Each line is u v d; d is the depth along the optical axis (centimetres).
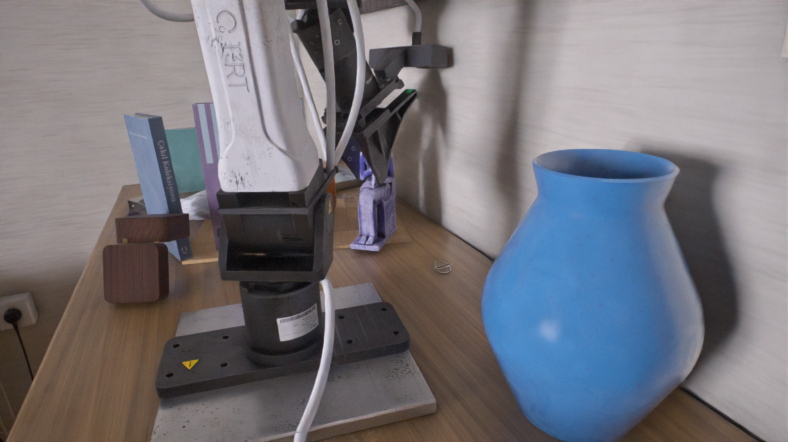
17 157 122.6
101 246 67.5
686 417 33.4
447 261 59.0
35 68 118.5
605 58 38.6
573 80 42.3
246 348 38.1
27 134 122.0
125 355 42.7
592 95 40.5
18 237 128.1
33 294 133.7
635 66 36.1
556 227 27.9
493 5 51.3
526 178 50.8
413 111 74.4
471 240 63.9
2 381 137.3
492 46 52.6
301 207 34.6
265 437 31.5
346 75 55.3
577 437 30.7
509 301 29.3
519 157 51.4
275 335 36.6
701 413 33.6
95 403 36.8
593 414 28.3
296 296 36.2
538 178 29.0
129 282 50.4
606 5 37.7
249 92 31.0
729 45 29.5
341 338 40.3
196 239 67.7
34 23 115.7
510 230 55.1
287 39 33.2
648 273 26.1
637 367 25.8
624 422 29.0
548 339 27.1
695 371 35.4
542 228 28.7
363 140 56.2
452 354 41.4
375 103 57.2
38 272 132.6
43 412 36.0
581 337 26.2
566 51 42.5
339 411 33.6
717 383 33.8
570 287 26.8
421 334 44.4
